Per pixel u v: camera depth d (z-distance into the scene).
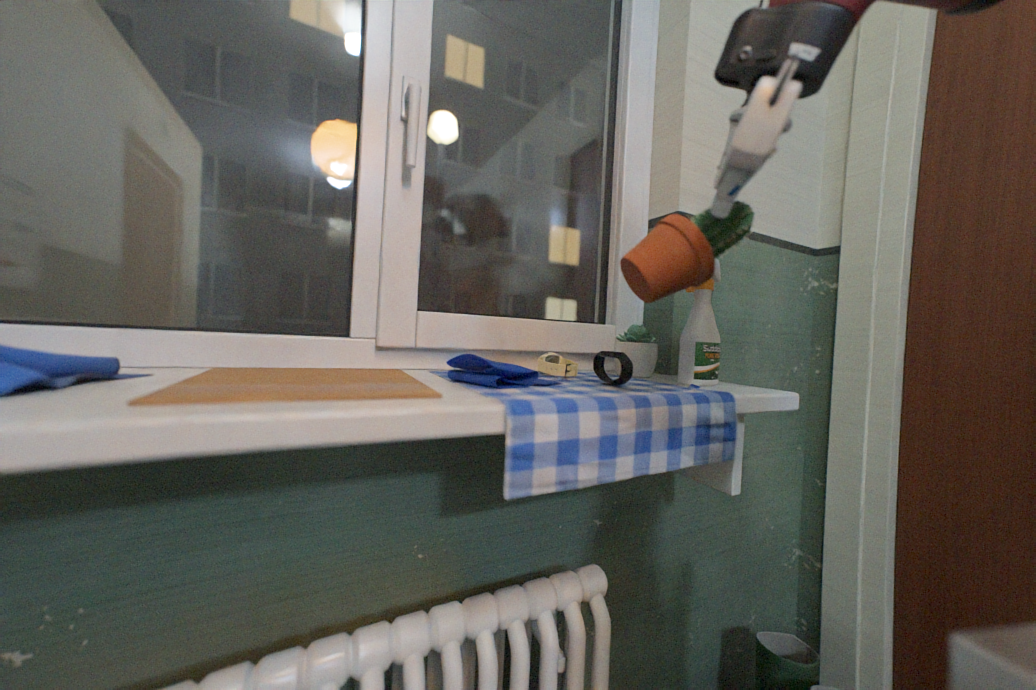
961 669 0.214
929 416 0.887
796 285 1.029
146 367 0.507
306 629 0.527
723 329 0.898
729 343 0.910
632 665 0.804
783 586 1.046
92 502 0.429
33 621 0.415
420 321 0.643
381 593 0.569
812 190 1.047
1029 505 0.772
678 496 0.849
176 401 0.303
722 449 0.525
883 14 0.960
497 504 0.650
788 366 1.024
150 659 0.457
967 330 0.844
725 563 0.932
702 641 0.902
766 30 0.382
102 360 0.407
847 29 0.367
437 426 0.352
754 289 0.947
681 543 0.859
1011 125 0.812
